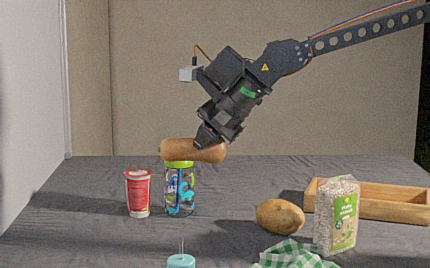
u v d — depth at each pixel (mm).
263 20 3581
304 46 1068
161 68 3631
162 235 1330
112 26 3562
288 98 3699
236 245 1279
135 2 3533
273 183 1713
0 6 1308
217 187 1674
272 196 1599
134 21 3559
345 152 3792
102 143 3337
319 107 3718
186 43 3600
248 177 1769
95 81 3107
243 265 1182
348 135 3766
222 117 1090
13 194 1412
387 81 3691
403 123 3758
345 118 3739
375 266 1178
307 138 3763
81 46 2730
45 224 1388
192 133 3733
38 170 1641
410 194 1519
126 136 3724
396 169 1861
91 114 2994
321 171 1835
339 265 1183
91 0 2971
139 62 3618
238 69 1076
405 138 3782
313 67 3657
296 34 3607
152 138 3733
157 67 3629
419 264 1186
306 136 3759
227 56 1073
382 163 1929
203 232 1349
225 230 1362
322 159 1974
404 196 1525
